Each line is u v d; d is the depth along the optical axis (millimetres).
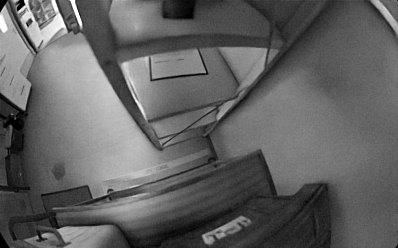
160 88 453
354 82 139
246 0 308
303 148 320
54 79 981
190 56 526
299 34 215
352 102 155
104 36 108
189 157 1093
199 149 1134
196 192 330
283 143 397
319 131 259
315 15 149
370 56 80
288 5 200
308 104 275
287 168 397
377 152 98
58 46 1137
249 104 518
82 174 815
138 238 246
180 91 465
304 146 315
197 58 529
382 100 79
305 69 251
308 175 309
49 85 937
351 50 118
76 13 58
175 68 488
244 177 370
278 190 458
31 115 736
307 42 213
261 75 383
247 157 381
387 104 68
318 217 141
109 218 247
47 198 553
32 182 512
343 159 193
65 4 711
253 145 568
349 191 164
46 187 599
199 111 775
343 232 138
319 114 250
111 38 120
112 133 1011
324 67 199
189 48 197
